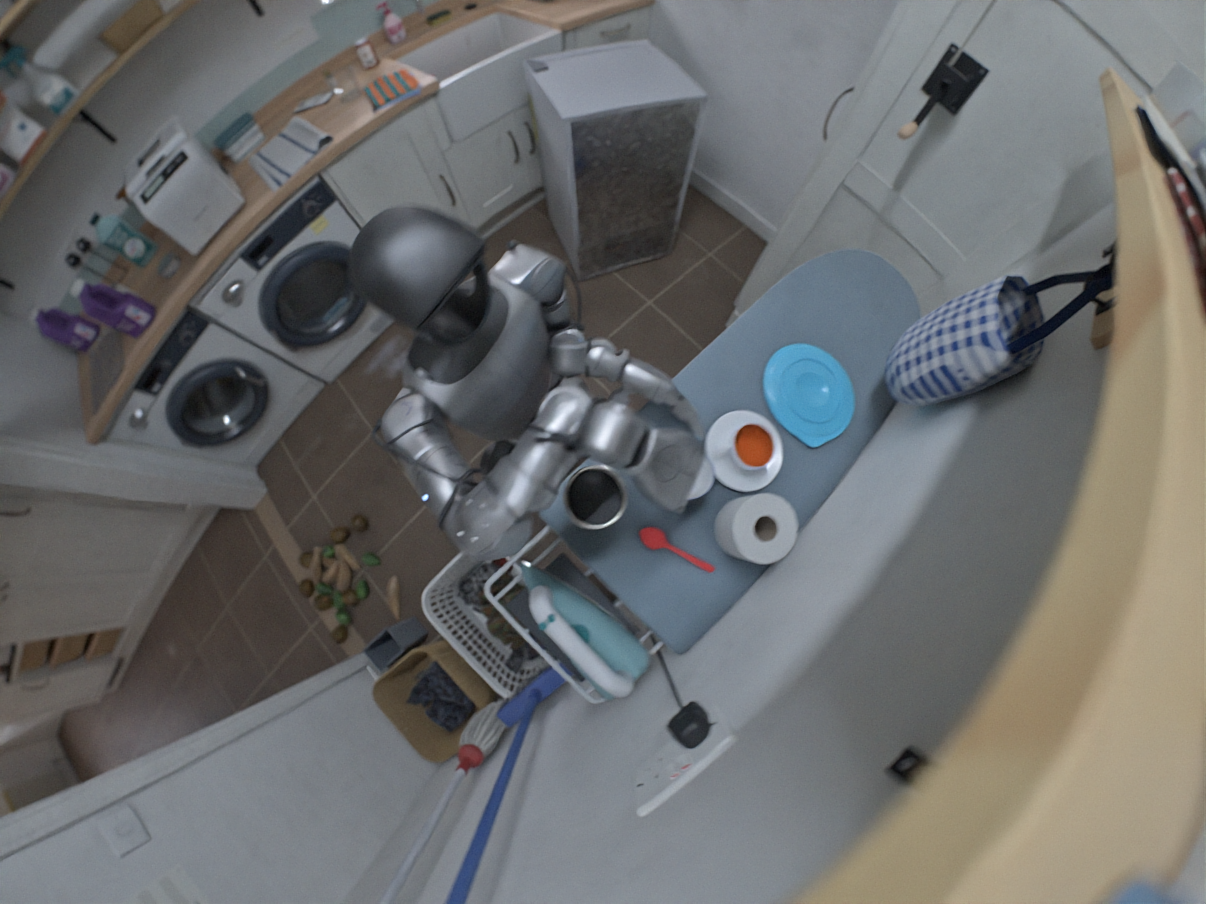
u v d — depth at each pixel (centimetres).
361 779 89.1
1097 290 21.3
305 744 83.1
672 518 66.5
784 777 25.5
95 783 25.9
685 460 40.0
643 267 171.2
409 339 166.5
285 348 126.1
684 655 63.6
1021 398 32.9
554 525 66.4
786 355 70.1
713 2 86.4
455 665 127.1
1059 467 22.2
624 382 57.0
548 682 91.8
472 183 135.4
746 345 71.4
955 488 35.7
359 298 135.6
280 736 77.9
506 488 34.8
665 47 117.2
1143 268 5.3
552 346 55.1
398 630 129.3
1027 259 49.2
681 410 57.4
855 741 23.1
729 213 177.0
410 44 91.9
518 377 52.1
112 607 109.1
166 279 76.1
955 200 54.9
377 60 86.6
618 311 167.5
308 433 160.0
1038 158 34.2
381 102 82.5
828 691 30.5
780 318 72.4
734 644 53.3
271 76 74.8
